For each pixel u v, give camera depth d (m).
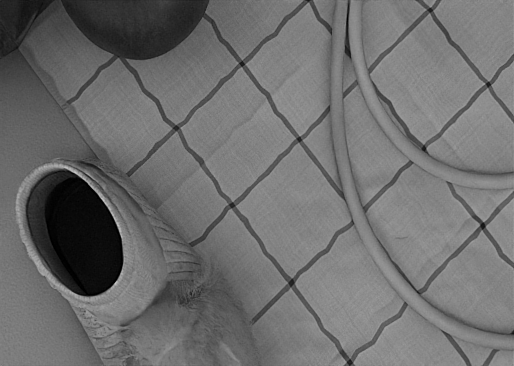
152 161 0.494
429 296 0.487
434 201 0.492
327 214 0.491
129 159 0.494
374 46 0.501
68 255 0.485
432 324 0.485
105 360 0.460
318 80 0.499
